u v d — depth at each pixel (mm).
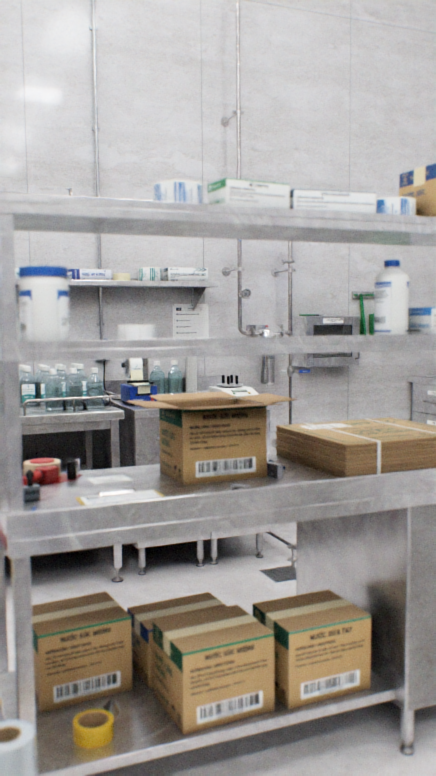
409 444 2221
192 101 4233
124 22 4045
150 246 4209
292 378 4639
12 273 1546
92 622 2038
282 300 4565
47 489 2066
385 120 4743
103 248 4105
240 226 1770
